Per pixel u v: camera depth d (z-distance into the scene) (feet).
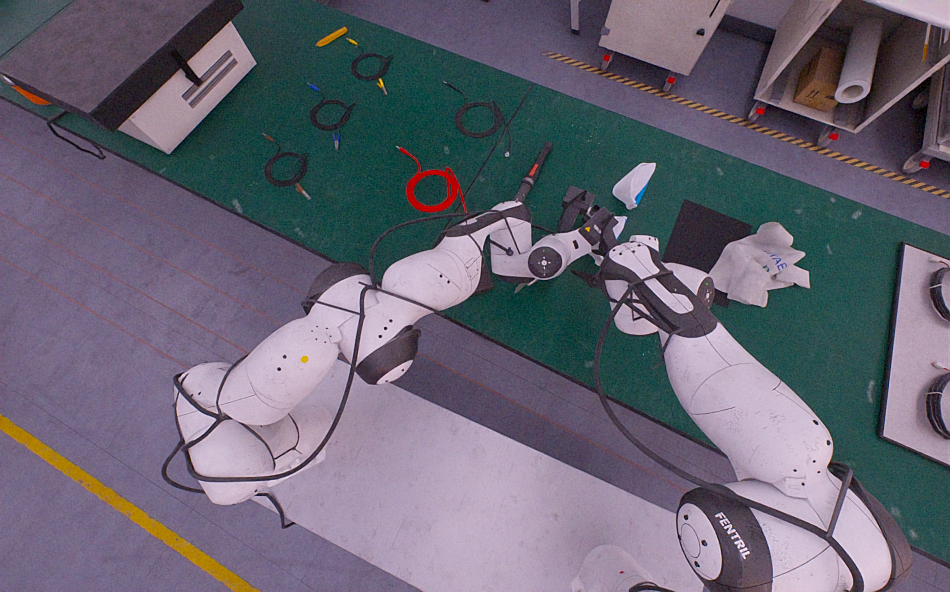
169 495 5.266
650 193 3.847
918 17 4.912
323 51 4.539
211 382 2.046
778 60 6.612
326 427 3.153
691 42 6.641
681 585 2.844
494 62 8.059
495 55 8.129
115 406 5.674
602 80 7.878
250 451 2.059
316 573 4.952
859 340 3.325
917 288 3.455
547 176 3.920
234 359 5.911
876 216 3.750
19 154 7.263
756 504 1.213
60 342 6.008
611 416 1.468
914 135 7.374
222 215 6.794
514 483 3.081
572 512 3.010
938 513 2.870
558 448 5.462
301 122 4.170
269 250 6.554
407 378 5.806
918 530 2.832
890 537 1.204
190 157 4.012
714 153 4.015
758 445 1.289
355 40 4.601
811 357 3.275
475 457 3.148
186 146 4.061
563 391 5.735
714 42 8.249
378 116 4.196
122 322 6.119
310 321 1.875
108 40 3.514
